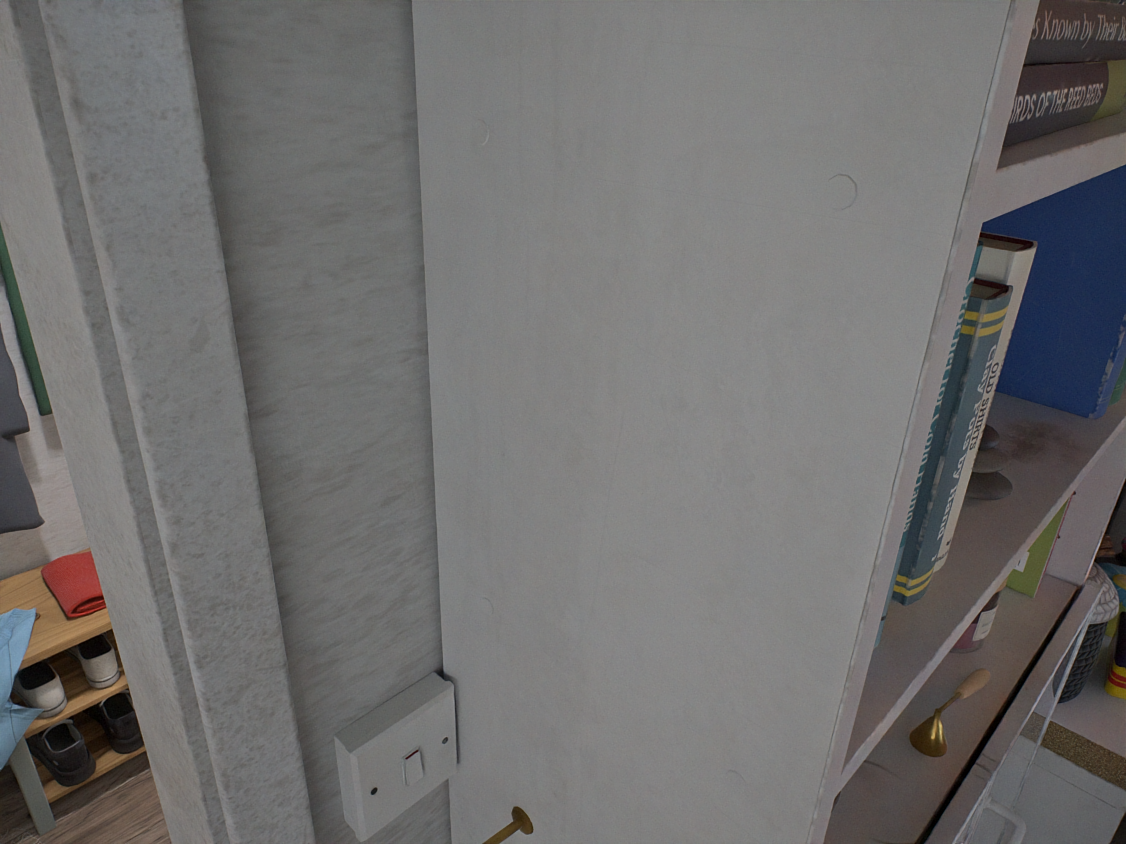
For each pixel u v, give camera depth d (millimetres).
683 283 338
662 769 448
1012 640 926
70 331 367
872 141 268
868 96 264
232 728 455
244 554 423
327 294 427
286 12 364
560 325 397
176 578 402
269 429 428
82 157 313
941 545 545
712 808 428
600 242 363
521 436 446
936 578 548
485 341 442
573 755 506
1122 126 418
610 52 329
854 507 314
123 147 320
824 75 272
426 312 479
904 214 268
